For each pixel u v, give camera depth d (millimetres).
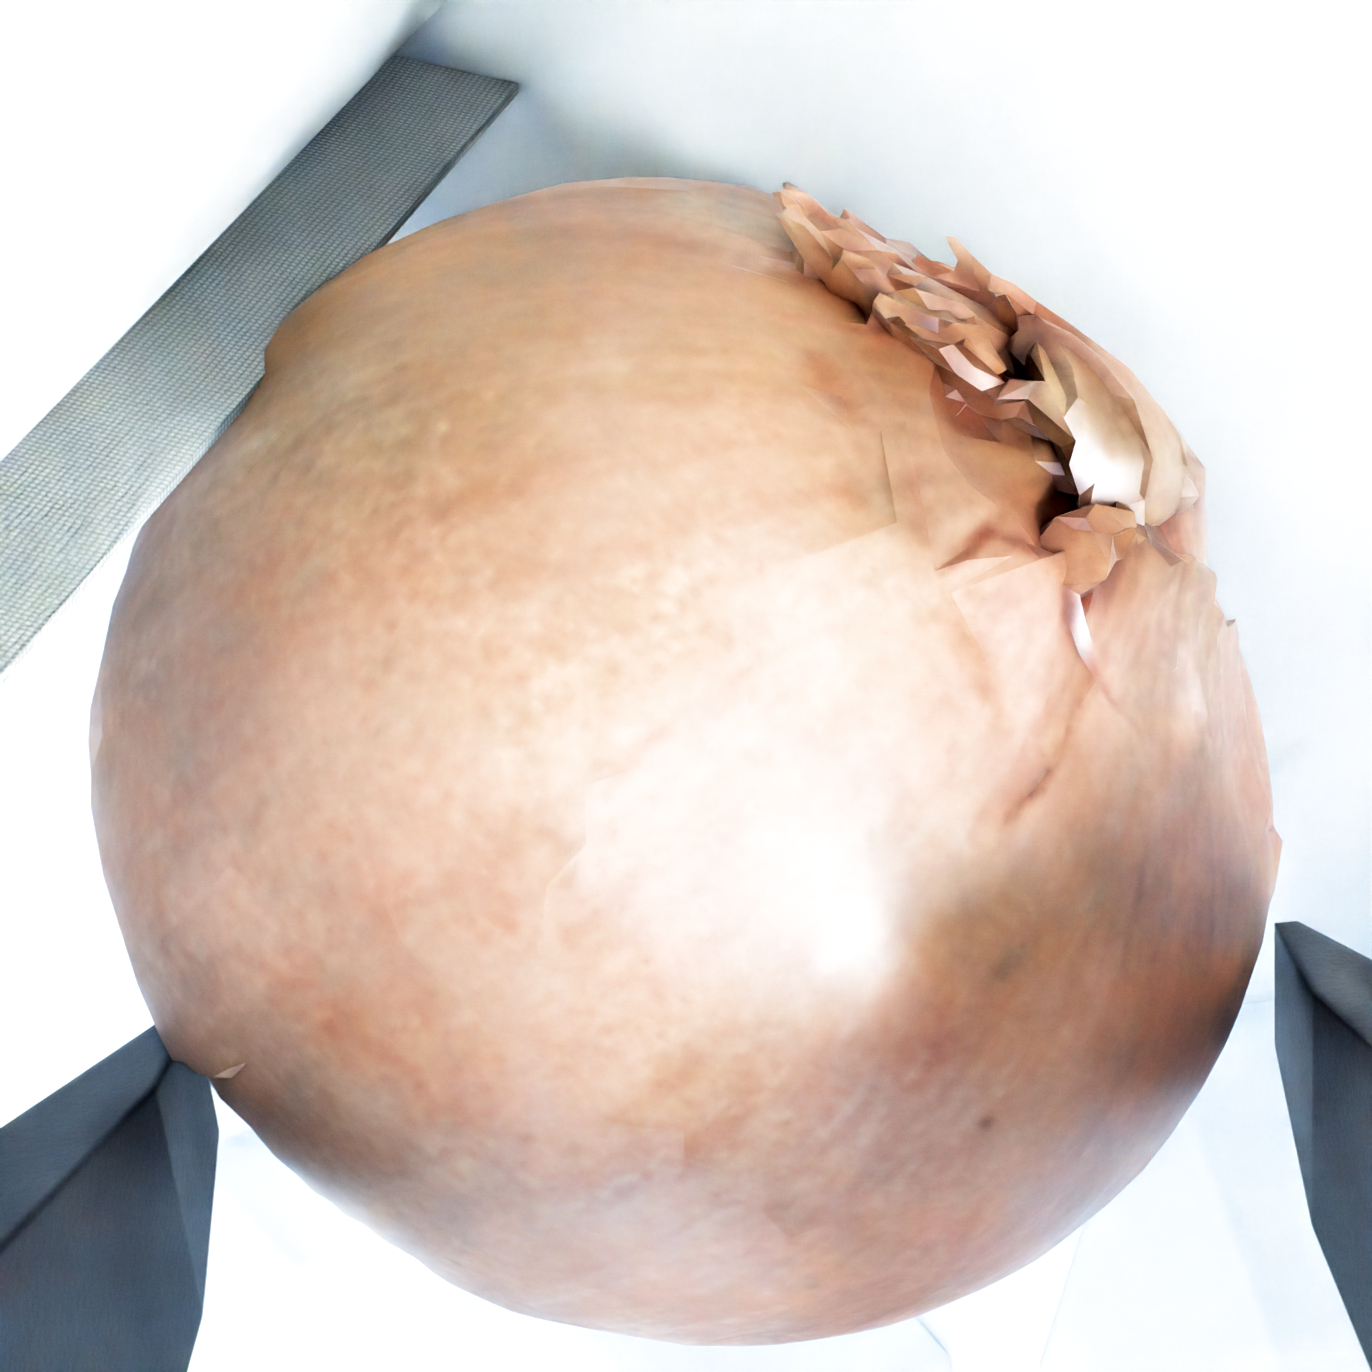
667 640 188
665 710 187
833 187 244
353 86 227
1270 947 268
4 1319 187
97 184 173
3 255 163
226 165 201
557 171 249
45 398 190
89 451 200
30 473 198
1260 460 246
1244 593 252
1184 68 233
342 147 235
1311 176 234
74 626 283
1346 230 236
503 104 244
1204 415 246
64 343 187
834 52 239
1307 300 239
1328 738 257
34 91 152
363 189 231
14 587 188
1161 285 241
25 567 190
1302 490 247
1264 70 231
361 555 194
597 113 246
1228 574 252
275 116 207
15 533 193
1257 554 250
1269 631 254
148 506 196
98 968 302
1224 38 231
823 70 240
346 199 229
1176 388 245
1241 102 233
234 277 219
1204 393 245
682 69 242
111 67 162
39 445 200
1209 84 233
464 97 243
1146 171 237
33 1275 191
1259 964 269
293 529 197
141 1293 210
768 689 189
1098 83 235
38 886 299
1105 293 243
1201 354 243
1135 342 244
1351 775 258
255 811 195
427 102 242
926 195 242
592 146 247
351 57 220
